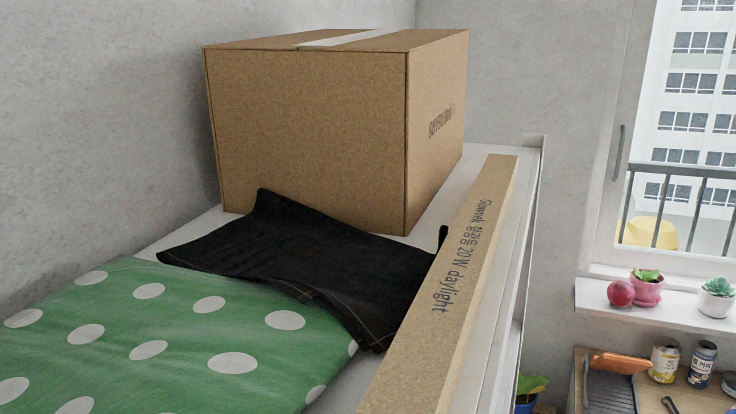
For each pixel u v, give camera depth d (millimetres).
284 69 497
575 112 1347
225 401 267
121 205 504
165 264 436
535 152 795
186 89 573
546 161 1418
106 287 402
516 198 613
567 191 1427
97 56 459
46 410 278
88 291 397
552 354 1626
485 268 406
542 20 1296
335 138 505
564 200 1439
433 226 542
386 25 1183
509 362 836
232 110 535
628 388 1386
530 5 1293
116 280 412
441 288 356
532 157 767
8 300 407
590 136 1355
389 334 358
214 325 349
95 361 317
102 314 367
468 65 1397
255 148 542
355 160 506
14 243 406
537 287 1561
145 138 524
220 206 607
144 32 507
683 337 1463
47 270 436
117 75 482
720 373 1455
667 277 1524
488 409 303
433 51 532
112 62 475
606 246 1575
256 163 548
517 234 523
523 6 1299
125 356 320
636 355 1531
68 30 429
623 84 1401
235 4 640
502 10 1319
